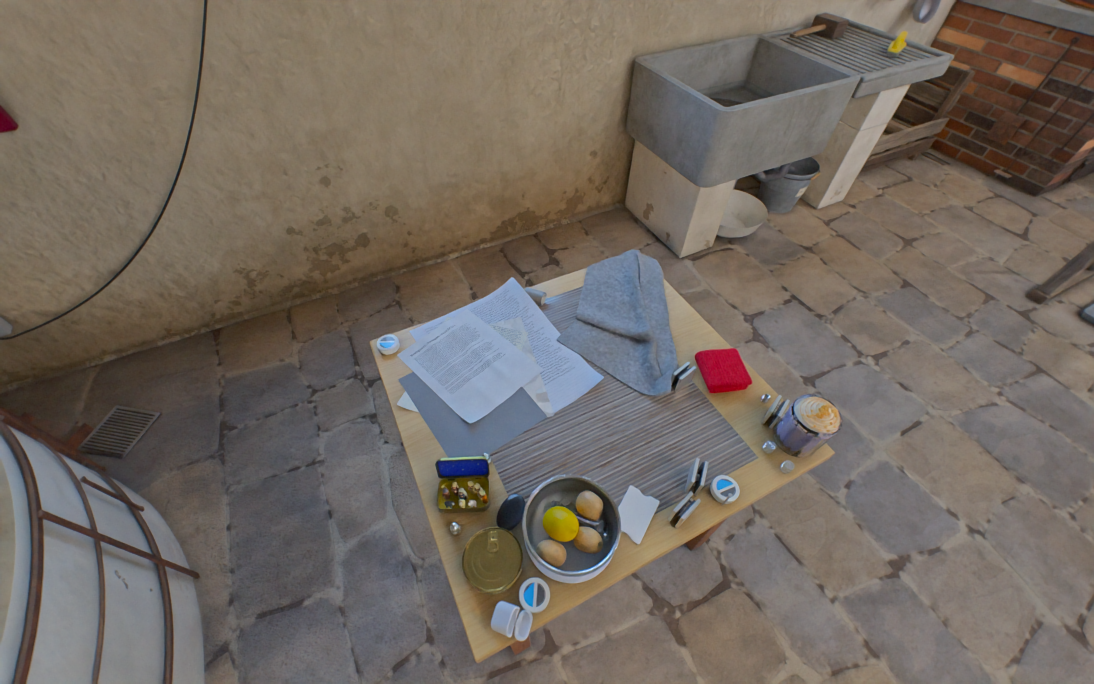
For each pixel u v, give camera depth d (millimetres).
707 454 909
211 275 1917
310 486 1604
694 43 2185
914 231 2569
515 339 1097
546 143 2203
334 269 2161
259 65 1504
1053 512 1558
